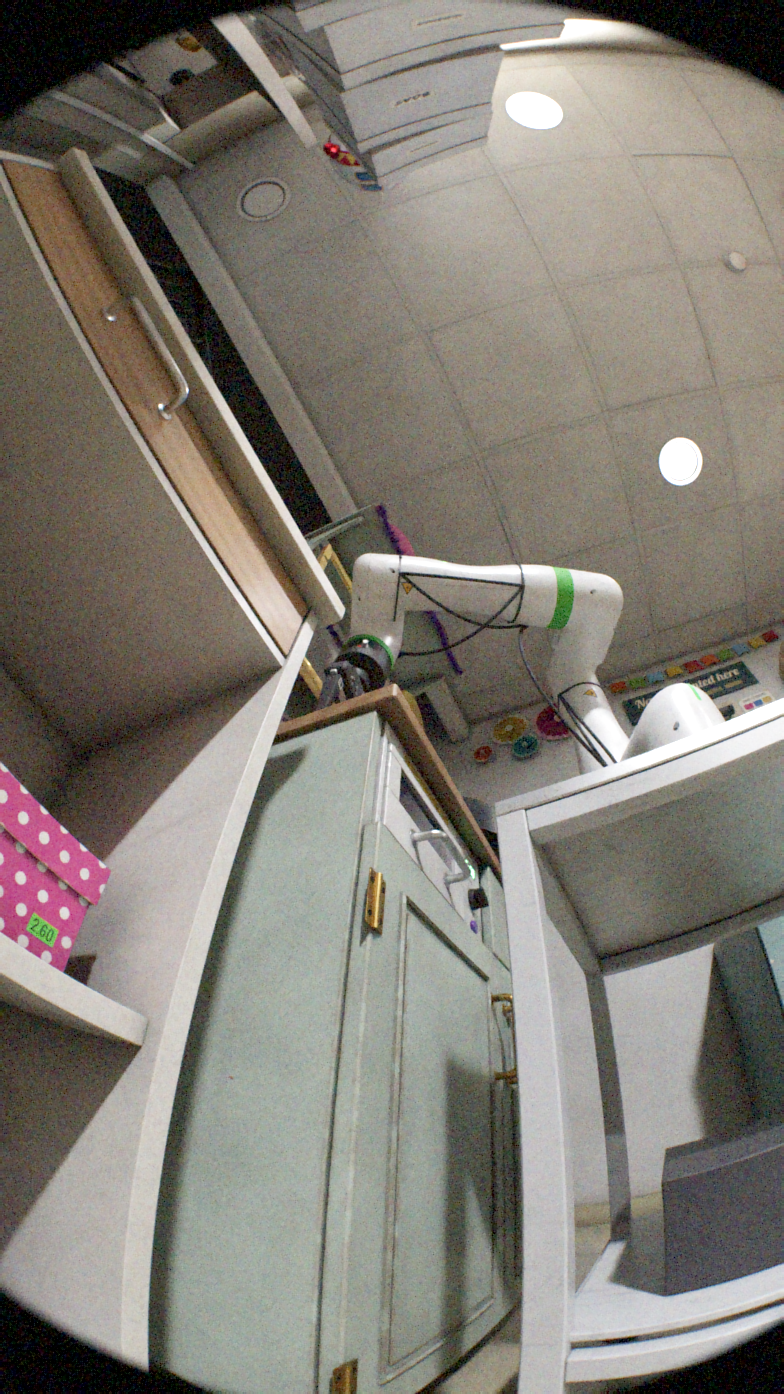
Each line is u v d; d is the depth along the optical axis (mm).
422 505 2011
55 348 247
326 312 1465
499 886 792
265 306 1432
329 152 672
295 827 465
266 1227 169
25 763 464
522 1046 244
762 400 1524
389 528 1456
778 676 2015
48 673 464
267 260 1293
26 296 207
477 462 1877
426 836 510
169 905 264
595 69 514
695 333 1392
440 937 467
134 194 1654
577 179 1001
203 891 263
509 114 798
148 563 384
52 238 193
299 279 1363
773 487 1783
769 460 1702
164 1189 198
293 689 1140
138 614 418
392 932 374
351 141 474
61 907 220
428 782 643
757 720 328
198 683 470
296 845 444
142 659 452
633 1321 75
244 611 417
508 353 1567
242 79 499
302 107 766
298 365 1610
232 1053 290
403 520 2058
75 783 496
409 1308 142
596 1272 166
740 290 1200
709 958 1310
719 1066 1014
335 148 663
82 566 382
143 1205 114
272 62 454
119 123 431
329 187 1083
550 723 2518
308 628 524
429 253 1298
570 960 1557
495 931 677
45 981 154
